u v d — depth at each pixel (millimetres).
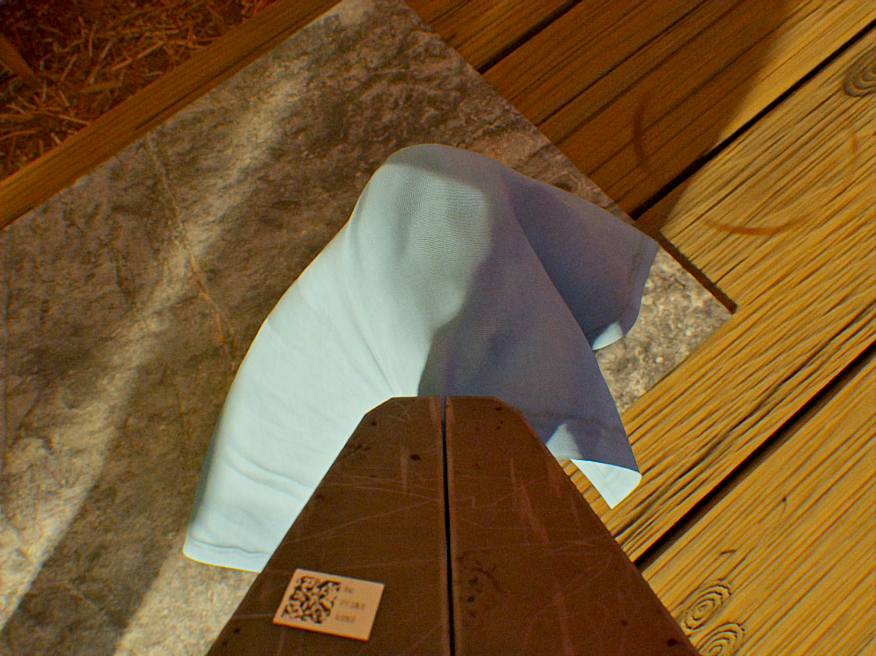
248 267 339
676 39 370
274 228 345
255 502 285
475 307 143
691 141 349
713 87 359
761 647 272
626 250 302
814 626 273
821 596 277
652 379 308
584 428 149
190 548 290
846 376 310
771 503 289
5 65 1538
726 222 333
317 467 266
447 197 152
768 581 280
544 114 360
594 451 150
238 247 343
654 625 87
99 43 1543
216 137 366
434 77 370
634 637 86
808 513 287
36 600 293
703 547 285
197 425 314
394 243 148
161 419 316
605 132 354
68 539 301
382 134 360
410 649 84
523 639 85
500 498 105
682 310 318
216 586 290
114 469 310
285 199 351
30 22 1575
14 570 298
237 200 352
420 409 124
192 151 364
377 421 121
